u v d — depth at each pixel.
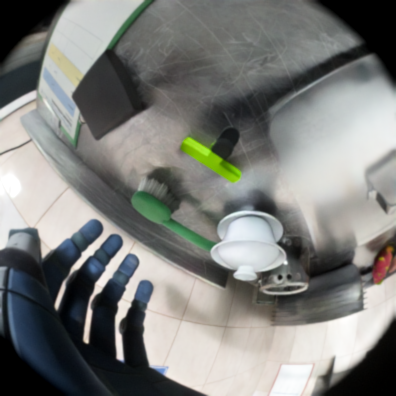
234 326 0.372
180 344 0.239
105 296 0.063
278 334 0.486
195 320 0.304
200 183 0.188
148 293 0.077
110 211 0.251
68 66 0.085
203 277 0.334
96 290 0.200
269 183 0.153
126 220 0.268
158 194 0.199
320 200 0.098
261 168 0.143
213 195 0.196
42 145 0.171
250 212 0.161
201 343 0.271
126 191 0.259
